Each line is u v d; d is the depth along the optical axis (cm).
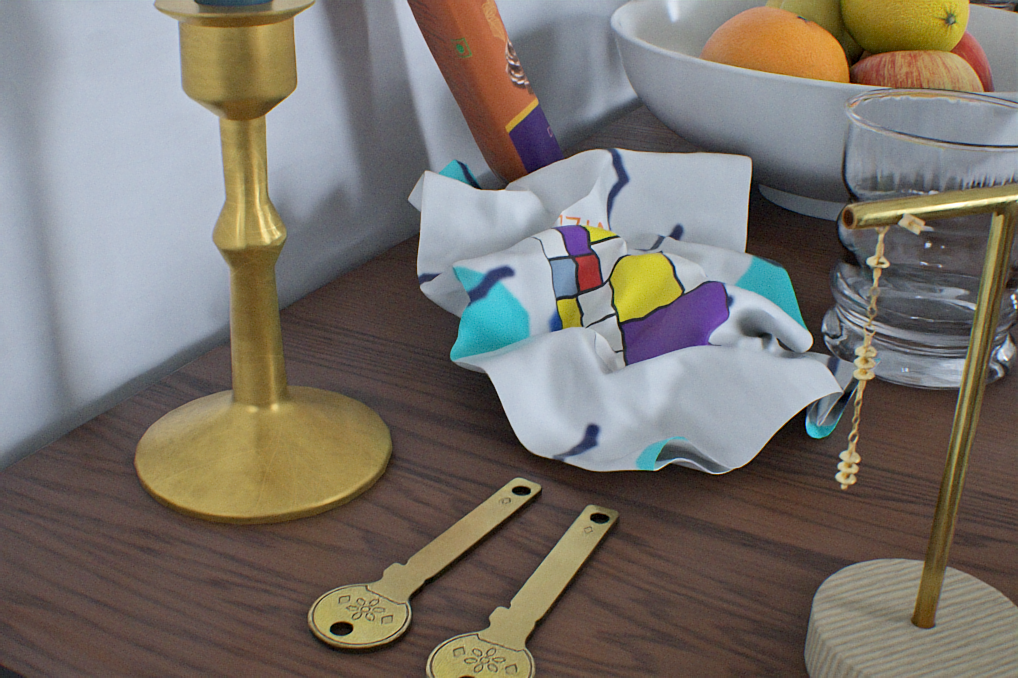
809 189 59.8
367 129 58.6
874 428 43.7
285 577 35.2
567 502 39.1
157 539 36.7
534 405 41.6
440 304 48.4
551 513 38.5
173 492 38.2
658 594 34.8
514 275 46.1
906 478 40.6
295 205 54.8
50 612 33.4
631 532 37.6
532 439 41.4
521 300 46.2
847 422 44.1
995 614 31.5
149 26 44.4
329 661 31.9
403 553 36.4
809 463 41.5
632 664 32.1
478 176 69.5
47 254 42.5
